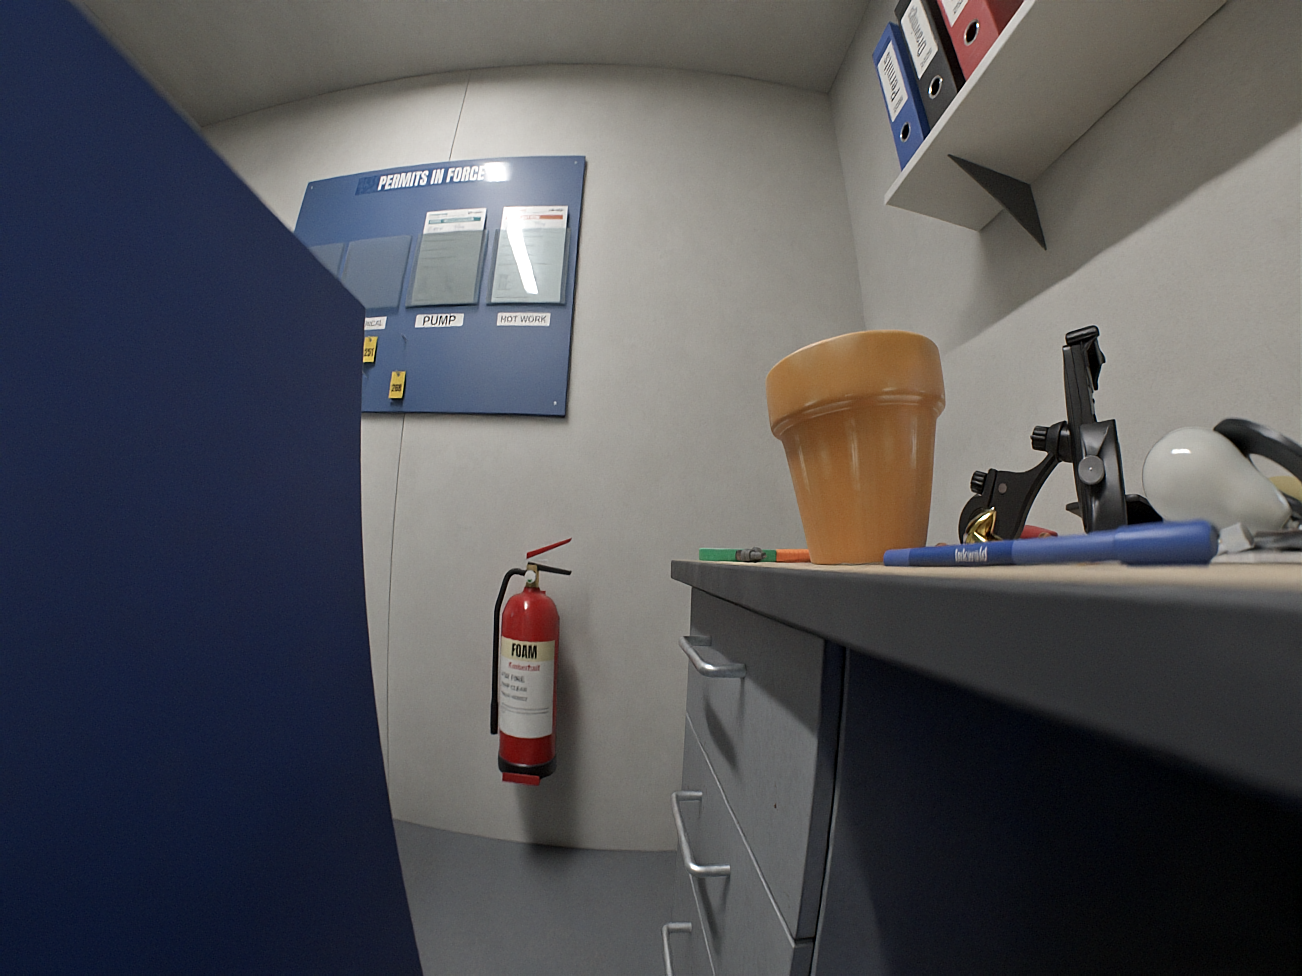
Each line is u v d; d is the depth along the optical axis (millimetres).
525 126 1310
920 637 99
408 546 1144
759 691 297
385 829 108
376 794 108
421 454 1174
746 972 243
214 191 65
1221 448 123
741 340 1219
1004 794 189
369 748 110
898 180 669
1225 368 307
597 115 1317
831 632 150
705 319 1225
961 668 82
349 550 116
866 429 252
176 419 59
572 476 1170
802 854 196
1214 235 304
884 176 1059
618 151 1297
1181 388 359
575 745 1087
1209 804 183
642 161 1292
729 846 324
